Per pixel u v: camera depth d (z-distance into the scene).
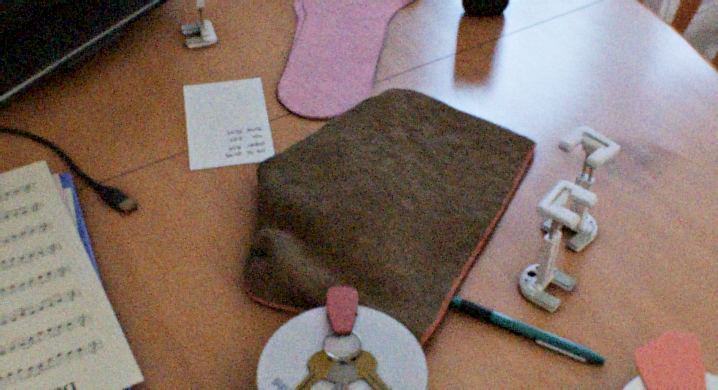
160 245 0.798
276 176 0.813
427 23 1.043
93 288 0.739
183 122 0.918
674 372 0.641
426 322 0.720
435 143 0.867
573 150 0.888
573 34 1.028
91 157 0.880
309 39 1.013
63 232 0.785
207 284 0.767
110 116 0.924
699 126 0.913
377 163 0.818
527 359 0.713
